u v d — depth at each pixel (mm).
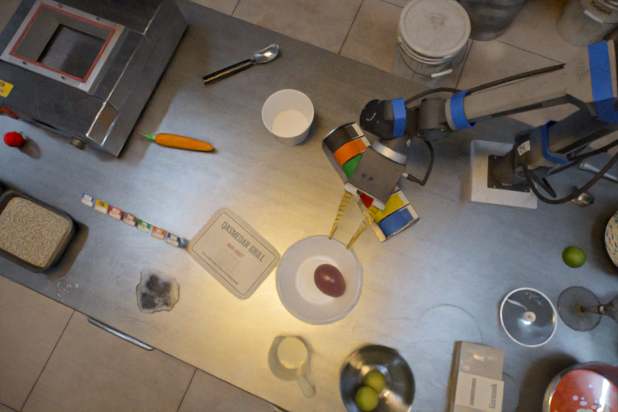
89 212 919
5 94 839
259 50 1008
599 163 923
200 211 915
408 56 1693
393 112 668
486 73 1953
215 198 921
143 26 871
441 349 836
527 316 831
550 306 847
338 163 931
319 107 968
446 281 868
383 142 738
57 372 1671
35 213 890
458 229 894
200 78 993
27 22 867
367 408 771
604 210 897
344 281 865
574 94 518
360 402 774
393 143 728
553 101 549
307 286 870
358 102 970
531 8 2033
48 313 1728
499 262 875
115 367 1671
